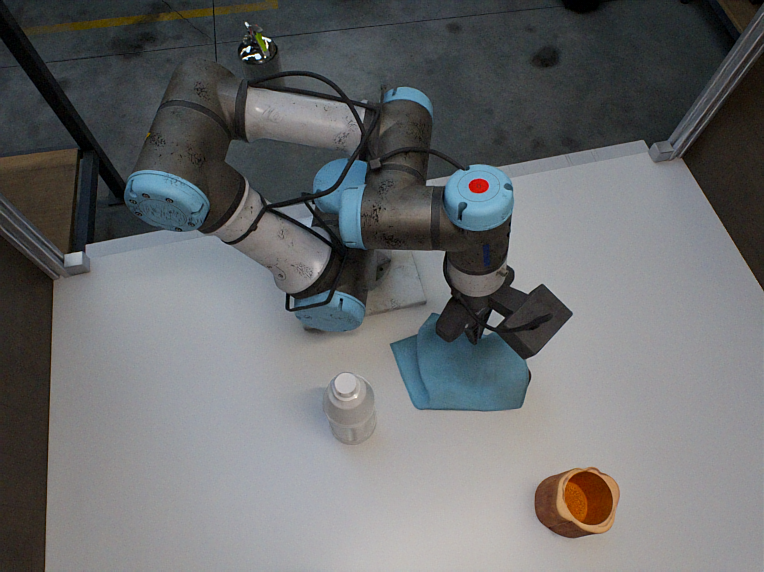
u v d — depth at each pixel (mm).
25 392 734
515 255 910
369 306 850
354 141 551
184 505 729
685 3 2310
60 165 1558
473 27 2225
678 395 806
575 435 778
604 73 2117
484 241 494
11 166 1554
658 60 2154
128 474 746
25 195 1510
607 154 1014
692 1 2320
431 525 722
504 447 769
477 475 751
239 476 746
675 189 976
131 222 1780
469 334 689
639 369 823
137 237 919
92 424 775
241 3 2273
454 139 1956
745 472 758
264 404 792
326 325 692
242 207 541
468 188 477
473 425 782
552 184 977
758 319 863
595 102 2047
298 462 756
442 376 785
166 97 527
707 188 962
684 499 741
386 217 500
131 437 768
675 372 822
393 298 857
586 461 762
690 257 913
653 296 879
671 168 997
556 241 923
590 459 763
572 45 2186
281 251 595
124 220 1783
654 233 933
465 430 779
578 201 961
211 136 520
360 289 666
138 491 736
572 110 2028
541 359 828
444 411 791
